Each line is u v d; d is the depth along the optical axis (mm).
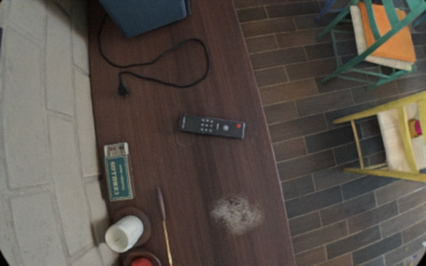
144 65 574
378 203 1345
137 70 572
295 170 1381
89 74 579
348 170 1313
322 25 1523
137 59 576
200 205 526
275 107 1436
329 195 1357
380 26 997
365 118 1427
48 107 376
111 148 542
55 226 324
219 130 533
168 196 529
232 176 536
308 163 1387
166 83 561
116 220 503
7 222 234
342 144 1402
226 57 576
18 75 305
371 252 1297
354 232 1320
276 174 536
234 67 573
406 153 806
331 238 1317
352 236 1316
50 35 406
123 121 554
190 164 539
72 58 496
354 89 1455
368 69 1477
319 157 1391
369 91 1454
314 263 1295
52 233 312
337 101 1442
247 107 558
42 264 269
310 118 1426
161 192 530
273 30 1512
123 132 550
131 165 539
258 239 514
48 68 390
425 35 1529
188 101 560
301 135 1411
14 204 253
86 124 514
